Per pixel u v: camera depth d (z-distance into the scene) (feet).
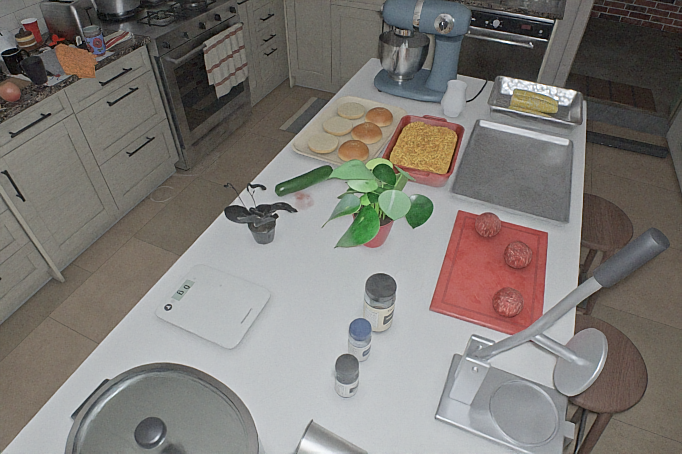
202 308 3.175
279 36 11.194
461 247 3.648
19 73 6.160
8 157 5.738
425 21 5.019
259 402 2.733
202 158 9.727
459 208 4.069
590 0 9.405
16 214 6.050
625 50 14.627
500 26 8.807
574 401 3.689
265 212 3.720
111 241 7.863
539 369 2.898
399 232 3.837
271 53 10.843
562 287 3.402
